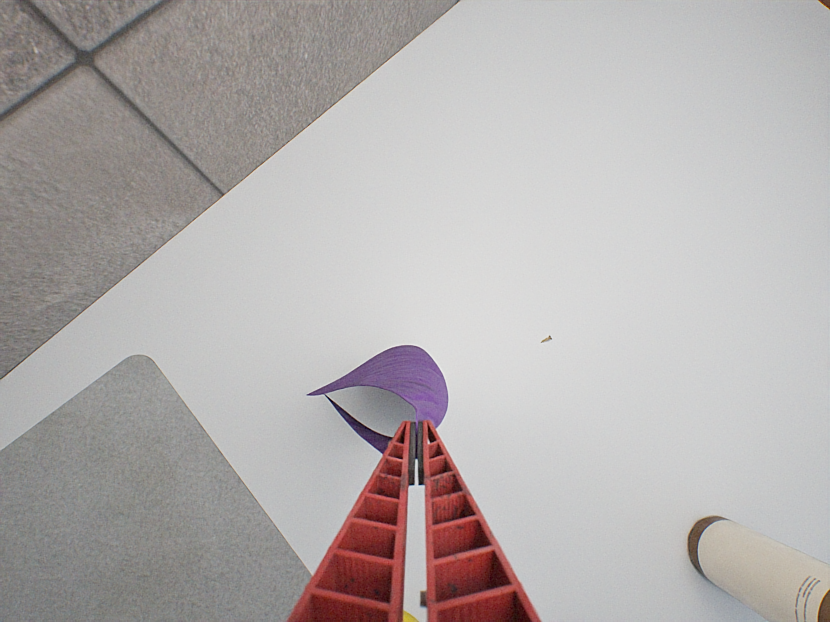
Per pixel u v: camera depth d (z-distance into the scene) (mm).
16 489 451
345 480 471
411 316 508
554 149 557
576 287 525
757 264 542
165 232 495
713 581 443
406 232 527
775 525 485
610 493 482
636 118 572
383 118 553
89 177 366
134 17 298
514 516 473
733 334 524
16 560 439
